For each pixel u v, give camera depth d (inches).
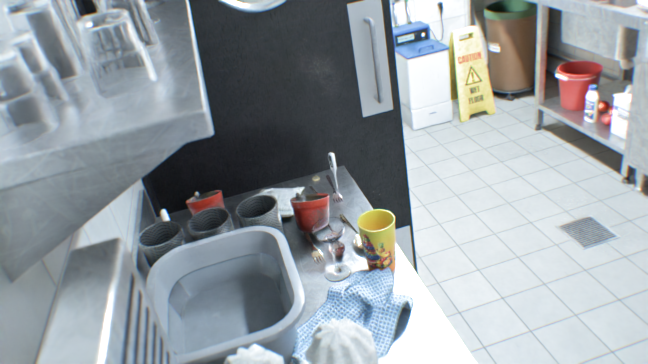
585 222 99.08
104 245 19.72
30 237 23.30
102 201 23.42
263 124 66.78
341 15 63.10
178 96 22.46
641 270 86.14
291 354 37.92
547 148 125.26
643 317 77.89
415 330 39.04
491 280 90.11
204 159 66.84
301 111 67.32
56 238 23.64
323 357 19.80
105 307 16.55
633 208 100.36
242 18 60.31
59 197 22.83
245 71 63.15
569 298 83.61
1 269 23.68
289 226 53.85
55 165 19.88
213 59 61.54
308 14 62.04
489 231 101.77
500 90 152.40
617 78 135.40
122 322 17.05
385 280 42.41
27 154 19.54
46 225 23.24
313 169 71.56
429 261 97.13
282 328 33.94
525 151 125.77
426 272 94.66
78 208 23.28
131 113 21.56
